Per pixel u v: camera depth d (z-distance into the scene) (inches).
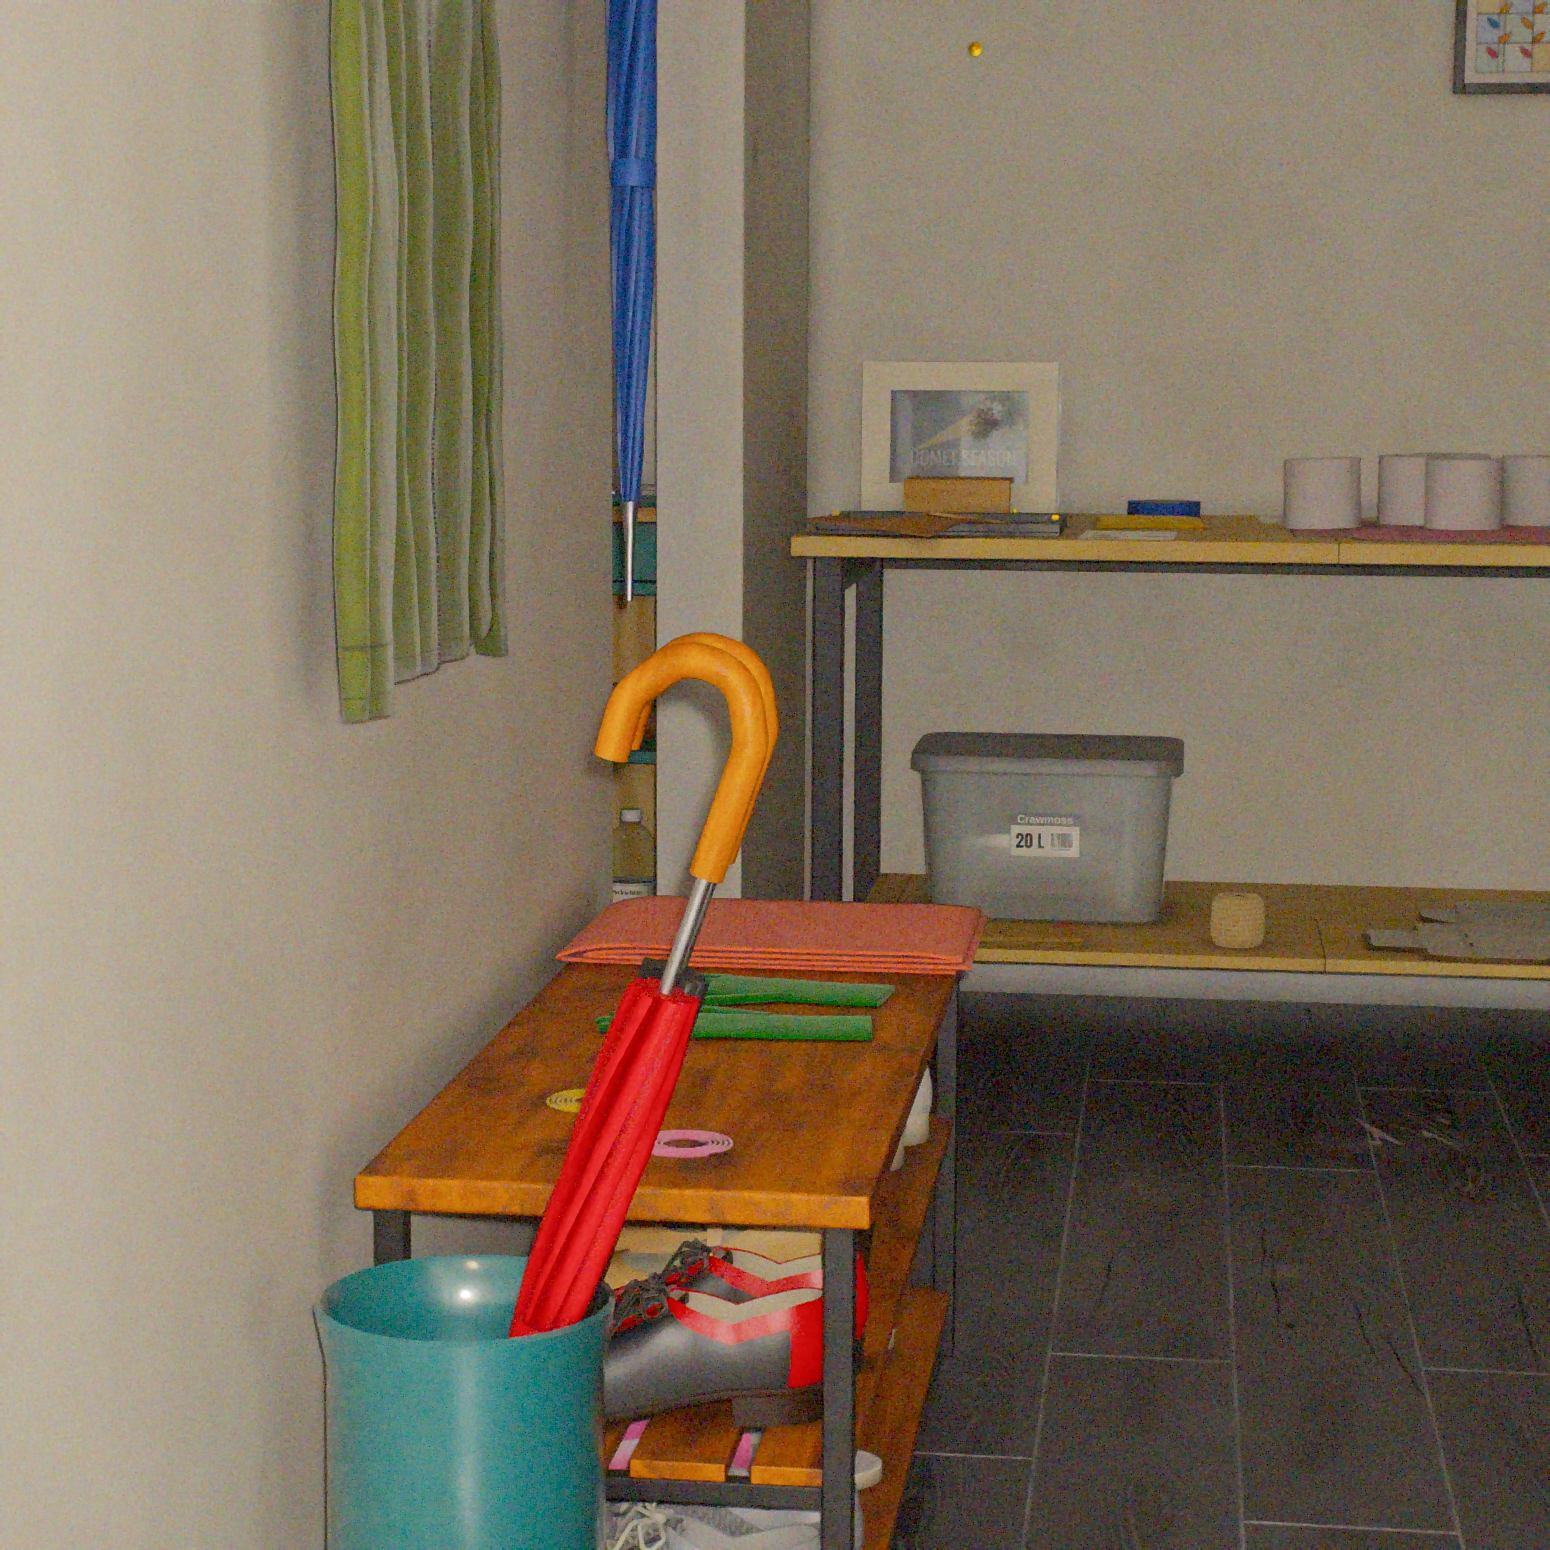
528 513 114.69
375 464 83.58
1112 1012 196.21
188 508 75.47
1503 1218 150.65
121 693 71.00
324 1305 81.73
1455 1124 168.65
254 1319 82.54
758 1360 91.58
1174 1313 135.65
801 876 201.42
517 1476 79.59
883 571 197.35
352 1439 80.31
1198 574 197.07
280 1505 85.42
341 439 82.48
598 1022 107.43
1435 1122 169.05
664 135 168.27
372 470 83.46
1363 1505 113.47
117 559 70.53
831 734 174.76
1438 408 193.78
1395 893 193.57
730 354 169.43
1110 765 180.29
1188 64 192.90
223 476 78.16
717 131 167.88
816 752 175.01
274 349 82.28
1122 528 180.88
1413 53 191.09
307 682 86.12
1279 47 192.06
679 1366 91.67
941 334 197.09
